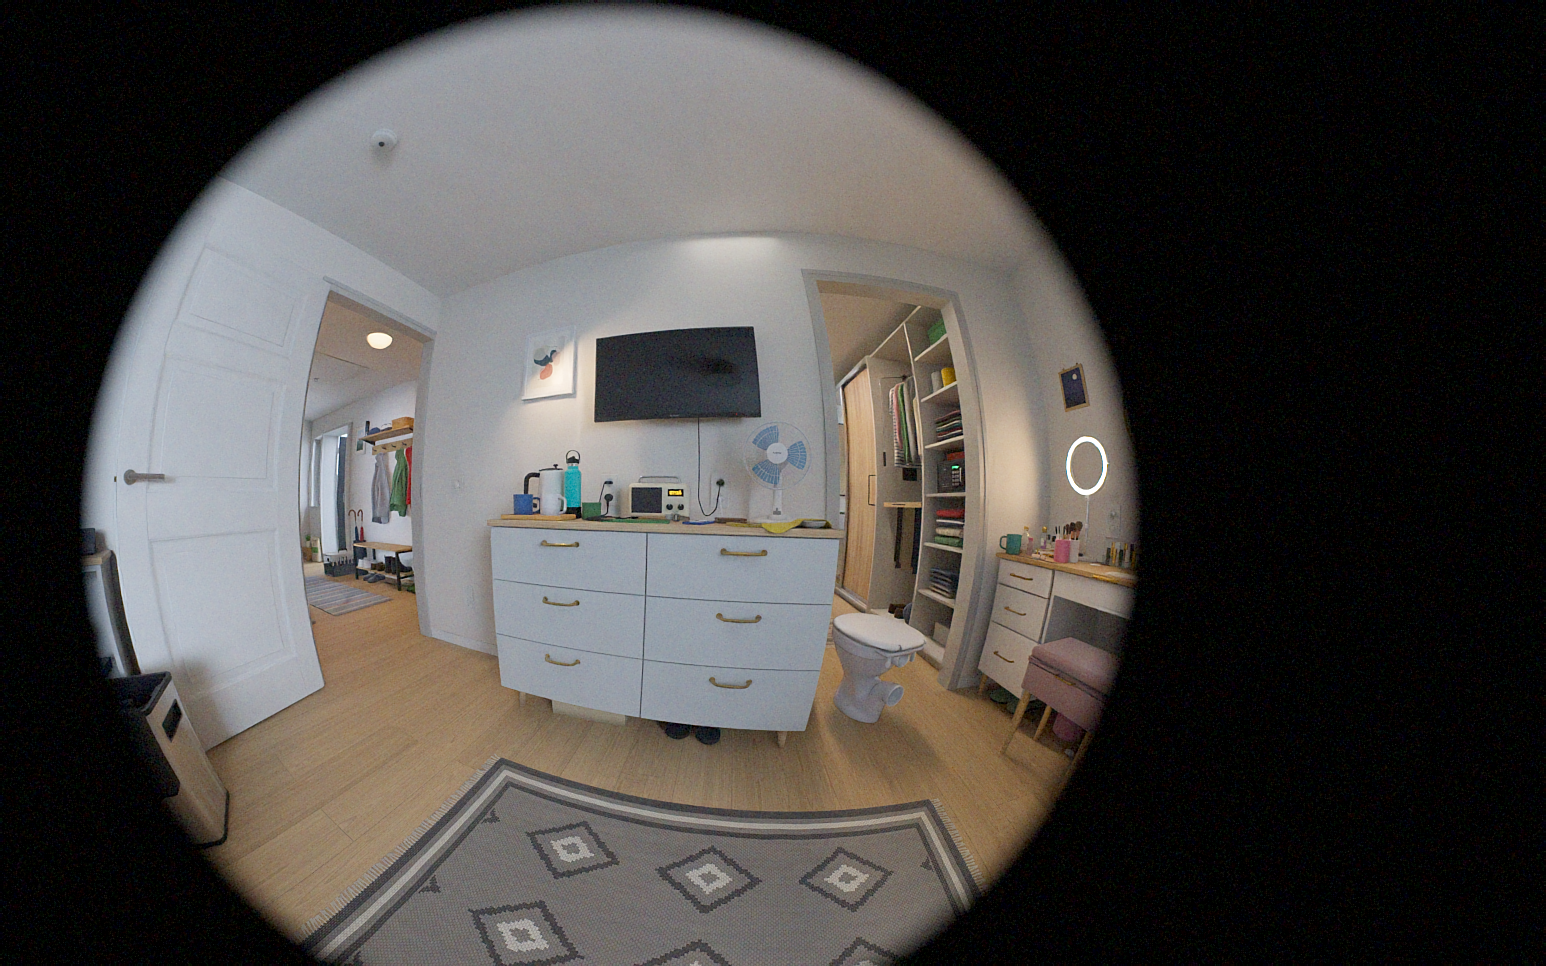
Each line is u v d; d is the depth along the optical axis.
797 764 0.881
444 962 0.232
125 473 0.311
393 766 0.816
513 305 1.660
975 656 0.987
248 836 0.303
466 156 0.752
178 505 0.528
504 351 1.690
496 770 0.902
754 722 0.965
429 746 0.967
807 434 1.256
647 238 1.382
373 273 1.277
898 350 1.817
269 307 0.749
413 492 1.945
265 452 0.903
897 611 1.918
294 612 1.052
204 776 0.306
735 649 0.979
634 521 1.139
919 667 1.324
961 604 1.065
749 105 0.505
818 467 1.251
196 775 0.275
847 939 0.229
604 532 1.091
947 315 0.971
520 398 1.669
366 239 1.079
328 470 4.106
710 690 1.009
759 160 0.761
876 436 2.120
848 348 2.268
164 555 0.472
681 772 0.929
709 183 0.948
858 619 1.201
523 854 0.579
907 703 1.052
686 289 1.362
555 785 0.862
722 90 0.465
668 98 0.534
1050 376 0.658
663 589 1.042
